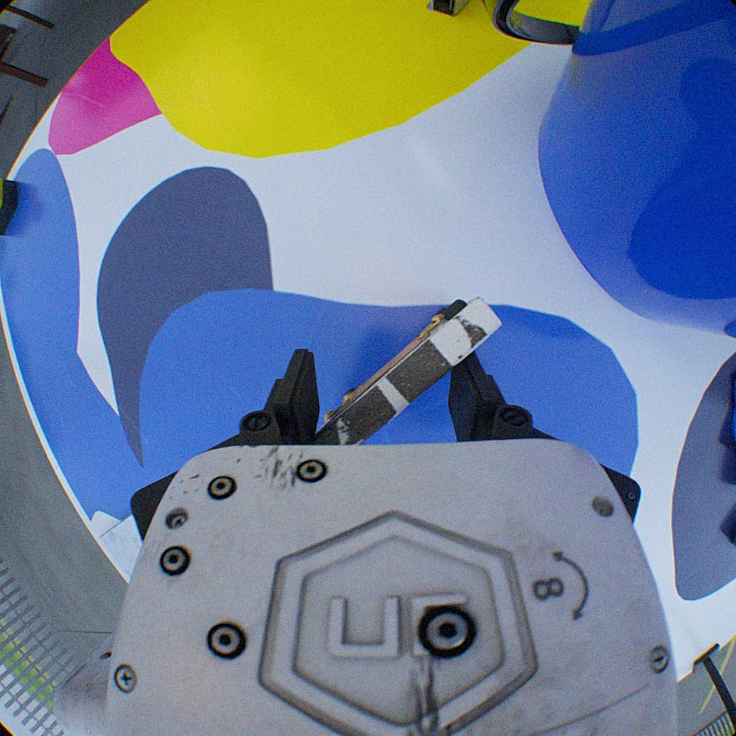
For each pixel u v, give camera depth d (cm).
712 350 19.3
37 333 29.4
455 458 6.9
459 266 22.0
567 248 20.6
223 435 26.4
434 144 20.9
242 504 5.9
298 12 19.8
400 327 23.1
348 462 6.9
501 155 20.3
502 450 7.0
